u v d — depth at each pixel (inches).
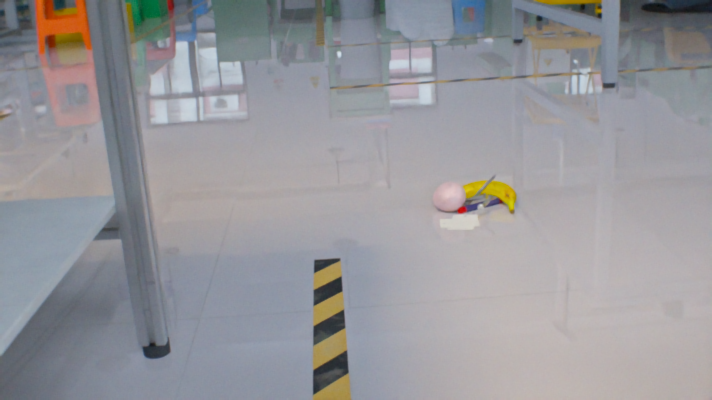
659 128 83.95
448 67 128.49
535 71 121.06
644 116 89.52
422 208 63.49
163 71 141.92
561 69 121.72
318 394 38.23
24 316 27.78
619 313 44.41
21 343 44.61
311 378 39.73
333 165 76.81
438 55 141.59
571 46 144.77
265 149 84.13
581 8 206.52
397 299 47.91
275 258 55.14
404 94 108.73
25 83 139.24
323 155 80.53
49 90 129.98
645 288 47.24
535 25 178.77
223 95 115.56
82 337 45.06
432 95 107.06
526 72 120.58
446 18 202.13
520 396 37.07
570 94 103.24
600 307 45.27
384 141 84.63
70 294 50.91
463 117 93.52
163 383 39.87
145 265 40.63
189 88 123.05
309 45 164.52
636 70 117.94
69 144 91.58
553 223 58.65
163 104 111.69
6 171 81.52
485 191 63.61
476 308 46.16
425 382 38.79
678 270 49.38
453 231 58.26
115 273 53.94
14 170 81.73
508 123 89.50
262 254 55.96
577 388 37.38
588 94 102.71
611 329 42.69
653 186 65.52
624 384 37.41
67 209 38.98
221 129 94.38
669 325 42.65
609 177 68.53
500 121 90.63
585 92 104.03
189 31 207.20
